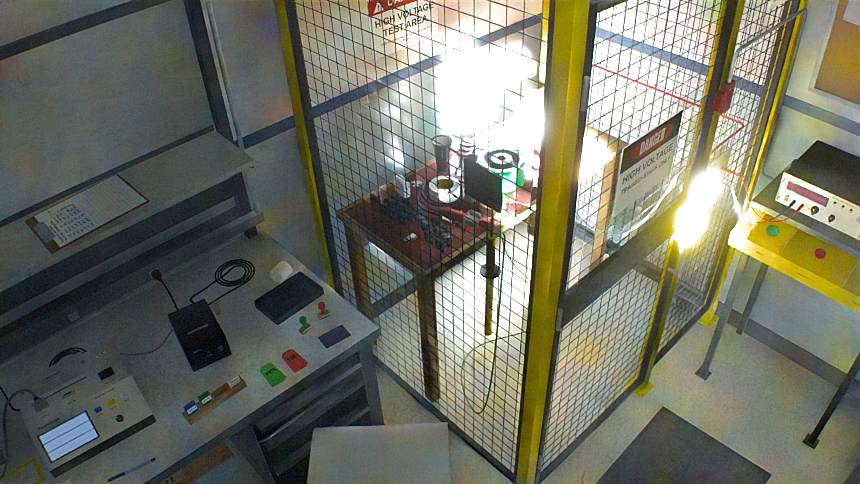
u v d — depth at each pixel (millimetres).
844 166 2265
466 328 3257
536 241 1702
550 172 1524
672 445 2693
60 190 1909
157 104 2014
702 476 2573
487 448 2728
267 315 2142
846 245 2134
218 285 2278
